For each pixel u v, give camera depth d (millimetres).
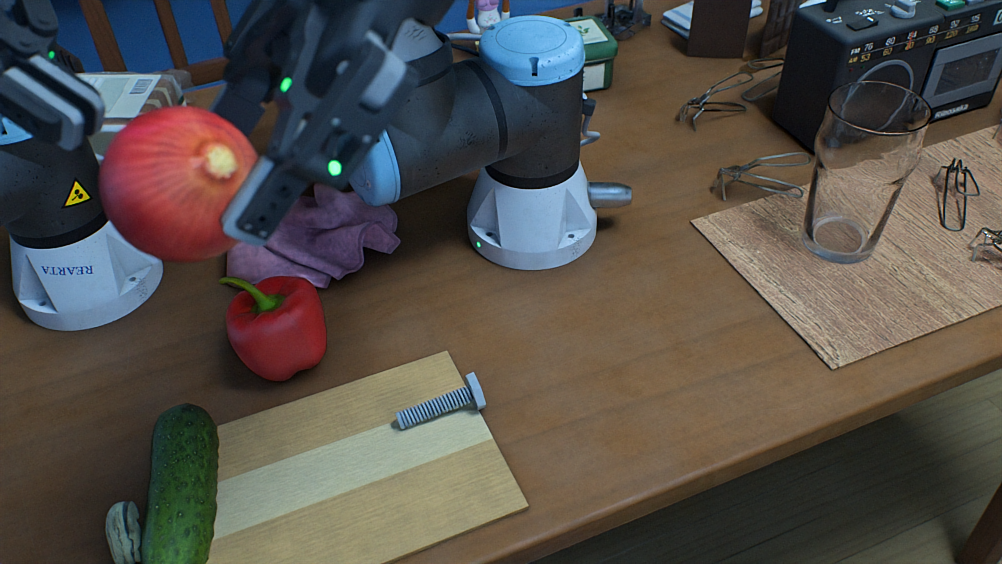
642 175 923
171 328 776
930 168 911
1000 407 1552
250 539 613
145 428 694
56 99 385
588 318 769
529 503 632
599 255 830
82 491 652
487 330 762
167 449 611
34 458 676
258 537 614
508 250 807
